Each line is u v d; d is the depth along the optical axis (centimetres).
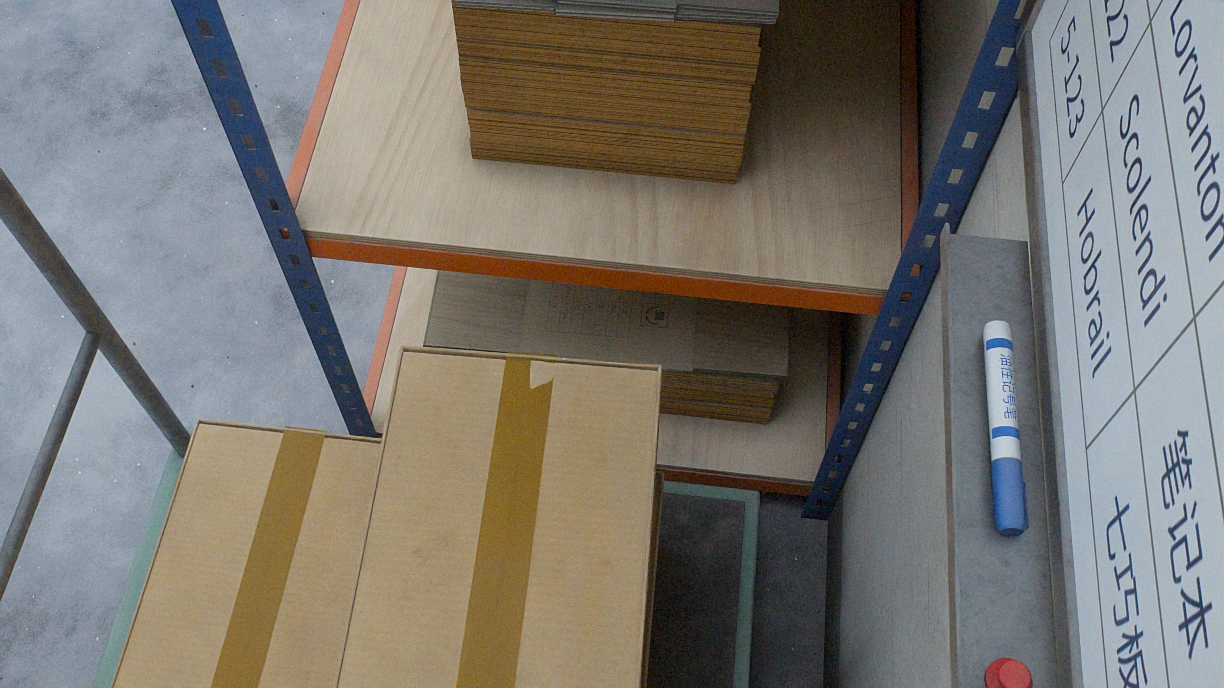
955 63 122.1
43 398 186.4
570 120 124.6
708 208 129.4
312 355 190.5
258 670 122.9
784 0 145.1
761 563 173.5
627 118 123.7
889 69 139.6
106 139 212.4
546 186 130.7
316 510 131.9
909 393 127.6
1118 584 61.8
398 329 179.0
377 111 136.0
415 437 110.4
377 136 134.2
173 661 123.5
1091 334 69.7
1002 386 74.9
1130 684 59.0
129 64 221.4
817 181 131.3
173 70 220.7
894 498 129.7
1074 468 70.2
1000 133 101.1
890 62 140.1
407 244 127.7
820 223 128.4
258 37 224.9
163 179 208.0
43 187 207.0
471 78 121.0
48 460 125.0
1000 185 99.3
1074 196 75.5
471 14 113.5
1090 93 74.5
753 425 171.3
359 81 138.2
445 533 105.6
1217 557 51.3
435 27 142.6
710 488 159.2
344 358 150.7
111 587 171.2
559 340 161.6
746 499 158.4
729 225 128.2
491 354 114.7
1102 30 73.5
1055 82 82.1
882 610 129.7
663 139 125.4
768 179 131.4
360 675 99.4
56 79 219.4
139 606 126.3
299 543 129.9
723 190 130.6
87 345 131.7
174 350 190.8
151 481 179.5
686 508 157.4
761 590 171.4
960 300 80.1
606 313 163.8
